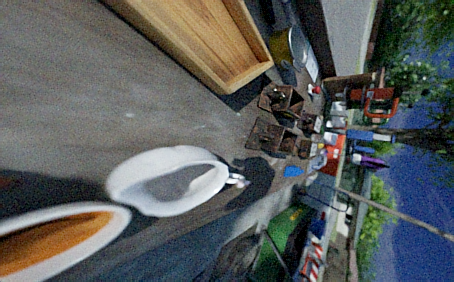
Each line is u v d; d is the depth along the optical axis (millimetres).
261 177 345
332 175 2426
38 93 116
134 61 144
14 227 101
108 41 133
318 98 641
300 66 311
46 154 121
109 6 132
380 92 524
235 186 275
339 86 649
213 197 238
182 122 181
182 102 178
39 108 116
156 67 156
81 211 116
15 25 109
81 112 128
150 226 177
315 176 2486
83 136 130
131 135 149
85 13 125
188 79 180
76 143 128
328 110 734
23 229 111
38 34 114
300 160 566
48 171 123
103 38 131
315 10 361
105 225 136
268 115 327
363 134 950
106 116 136
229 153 248
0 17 107
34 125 116
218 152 230
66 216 121
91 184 138
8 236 109
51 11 116
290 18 349
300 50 307
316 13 368
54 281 138
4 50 108
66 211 112
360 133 962
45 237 117
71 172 130
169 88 166
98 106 133
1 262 110
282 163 430
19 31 110
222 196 253
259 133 289
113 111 139
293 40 276
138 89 148
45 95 117
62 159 126
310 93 517
